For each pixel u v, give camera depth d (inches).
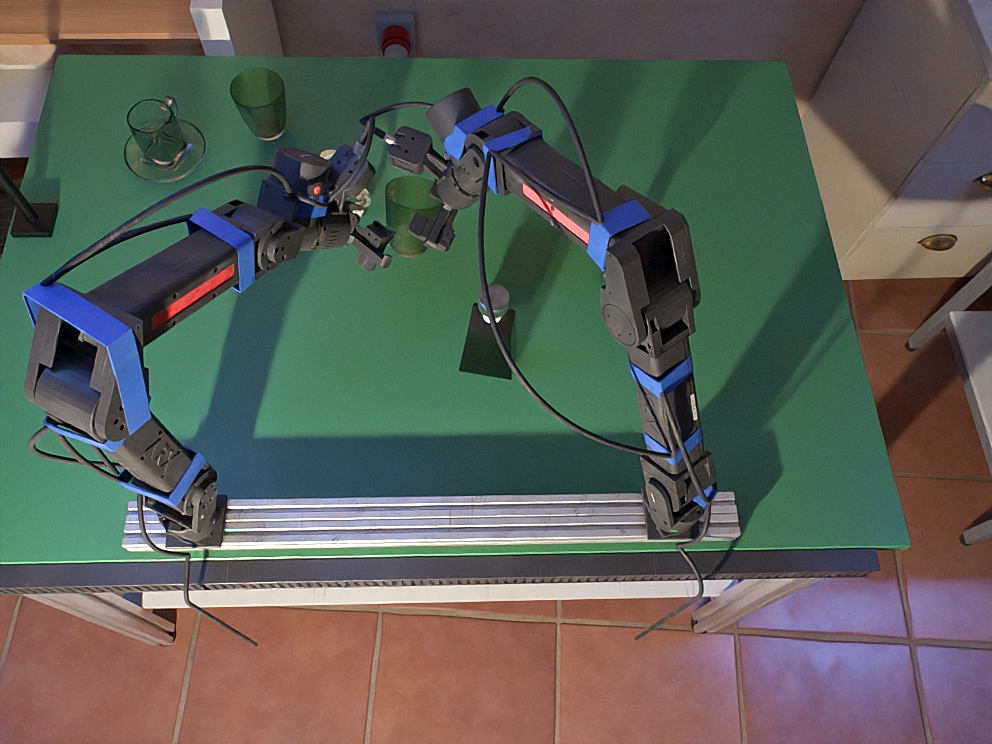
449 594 66.92
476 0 78.54
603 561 42.43
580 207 31.40
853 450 45.57
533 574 42.00
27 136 67.59
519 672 73.20
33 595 50.64
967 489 82.48
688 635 75.15
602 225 30.19
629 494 42.71
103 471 33.89
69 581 41.00
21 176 95.30
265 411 45.31
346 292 48.88
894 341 89.80
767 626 75.77
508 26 81.52
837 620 76.25
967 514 81.31
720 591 67.84
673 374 33.27
